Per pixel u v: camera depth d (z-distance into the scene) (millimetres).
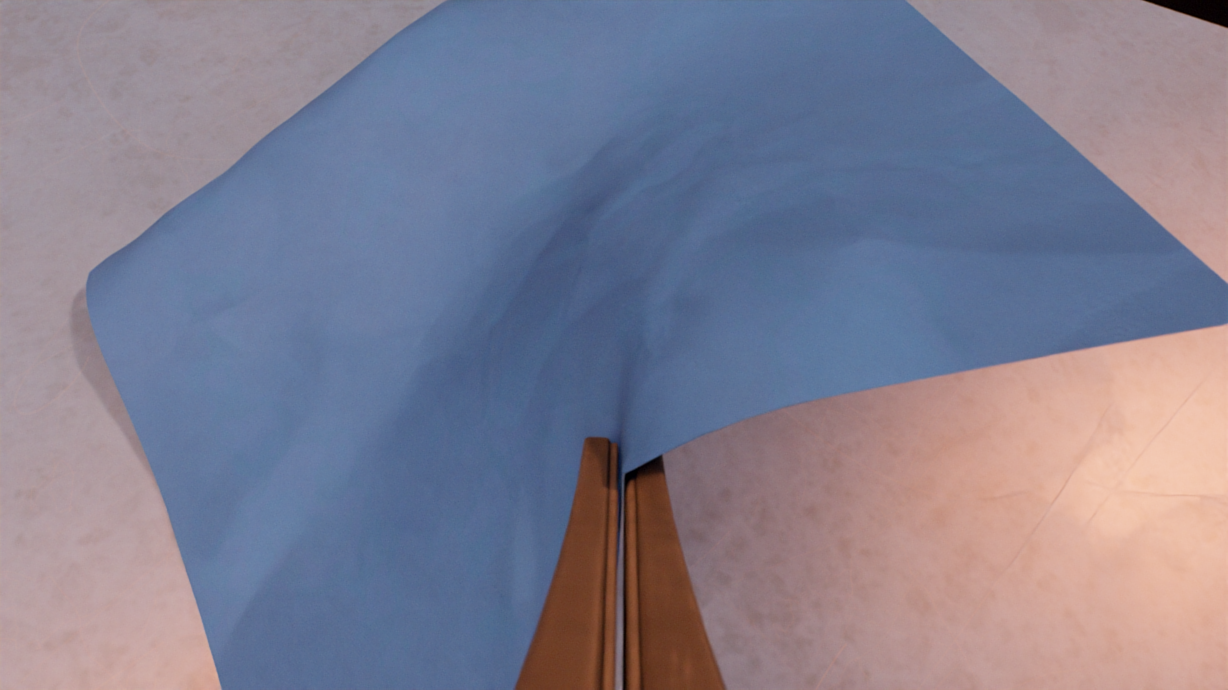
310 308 208
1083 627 213
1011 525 224
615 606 79
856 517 220
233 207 215
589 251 153
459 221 206
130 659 189
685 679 69
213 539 198
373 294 205
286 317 208
